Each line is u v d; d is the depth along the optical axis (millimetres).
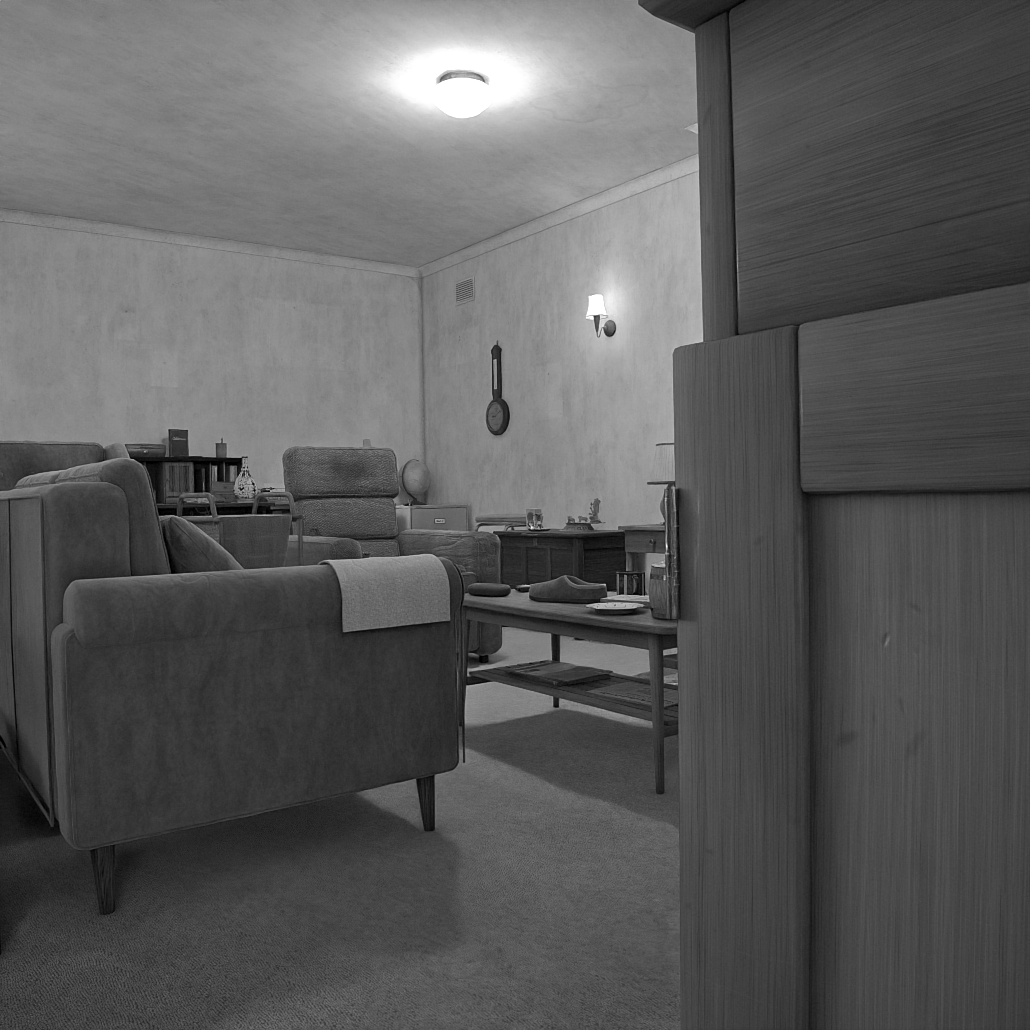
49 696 1709
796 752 312
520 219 5740
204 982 1411
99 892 1648
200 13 3177
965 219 280
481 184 5075
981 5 272
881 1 299
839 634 304
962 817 270
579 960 1471
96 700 1615
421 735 2018
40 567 1729
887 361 281
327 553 3736
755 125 343
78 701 1598
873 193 305
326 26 3304
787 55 330
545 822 2115
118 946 1528
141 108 3946
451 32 3376
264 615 1790
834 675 306
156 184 4917
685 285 4826
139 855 1937
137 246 5715
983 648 265
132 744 1651
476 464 6432
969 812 269
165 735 1686
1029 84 262
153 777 1673
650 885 1755
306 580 1863
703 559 343
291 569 1877
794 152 329
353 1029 1281
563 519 5684
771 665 319
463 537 4220
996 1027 262
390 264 6749
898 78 296
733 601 332
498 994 1371
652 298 5022
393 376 6826
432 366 6867
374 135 4343
